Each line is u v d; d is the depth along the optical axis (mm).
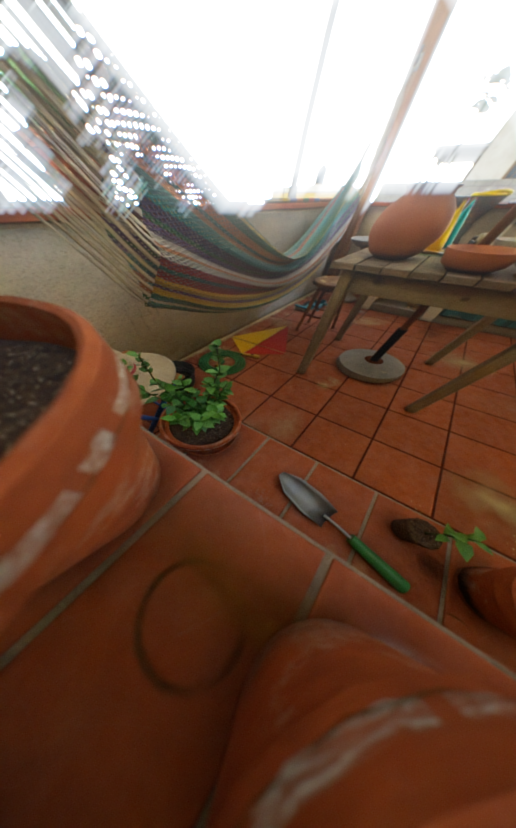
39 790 104
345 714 53
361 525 420
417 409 1024
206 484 215
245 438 569
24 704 122
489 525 696
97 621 145
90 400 59
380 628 143
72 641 139
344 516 431
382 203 1738
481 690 56
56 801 102
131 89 284
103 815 100
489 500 752
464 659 133
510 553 641
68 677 128
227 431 467
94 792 104
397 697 55
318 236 1177
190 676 129
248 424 1004
